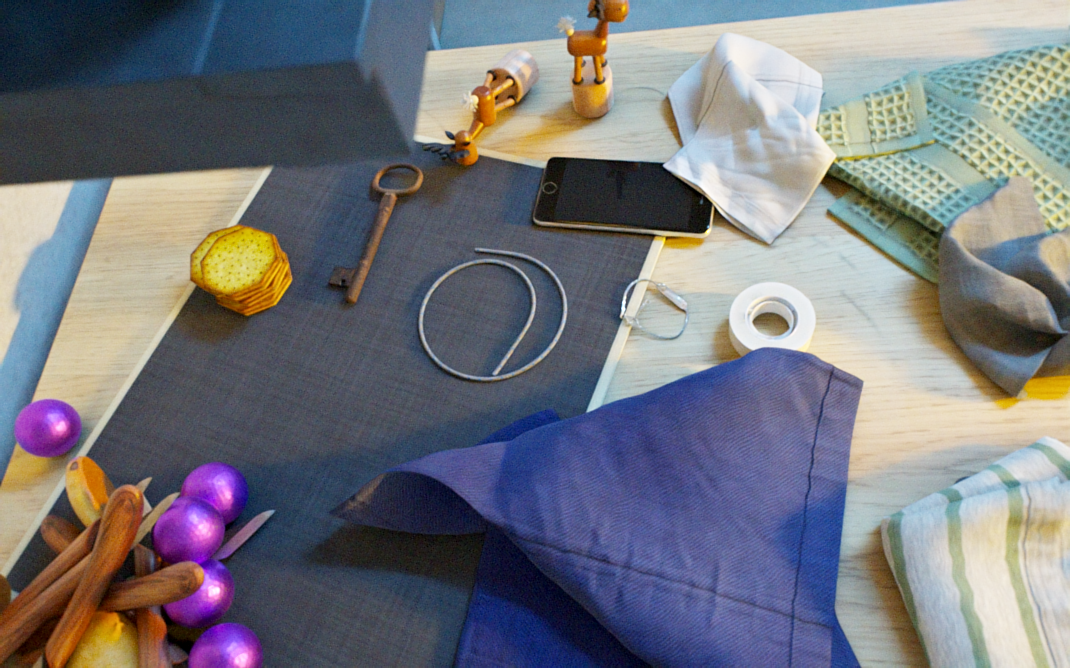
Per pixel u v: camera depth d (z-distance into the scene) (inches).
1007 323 20.82
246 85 4.14
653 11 79.94
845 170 23.82
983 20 26.47
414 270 25.04
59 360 25.76
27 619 19.79
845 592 18.90
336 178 27.38
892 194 22.99
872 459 20.26
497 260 24.60
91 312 26.50
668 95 26.46
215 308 25.55
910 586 18.08
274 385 23.85
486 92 25.87
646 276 23.63
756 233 23.71
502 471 20.22
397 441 22.36
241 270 24.34
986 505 18.02
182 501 19.72
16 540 22.95
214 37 4.22
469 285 24.45
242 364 24.38
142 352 25.40
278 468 22.53
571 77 26.28
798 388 20.43
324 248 26.01
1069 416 20.01
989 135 23.03
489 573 20.03
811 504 19.79
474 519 20.40
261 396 23.74
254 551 21.48
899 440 20.38
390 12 4.48
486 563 20.12
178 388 24.33
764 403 20.41
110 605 19.51
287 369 24.04
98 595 19.11
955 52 26.02
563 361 22.73
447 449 22.01
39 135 4.77
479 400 22.56
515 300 23.94
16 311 27.23
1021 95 23.45
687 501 19.76
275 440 22.97
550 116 27.44
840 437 20.42
